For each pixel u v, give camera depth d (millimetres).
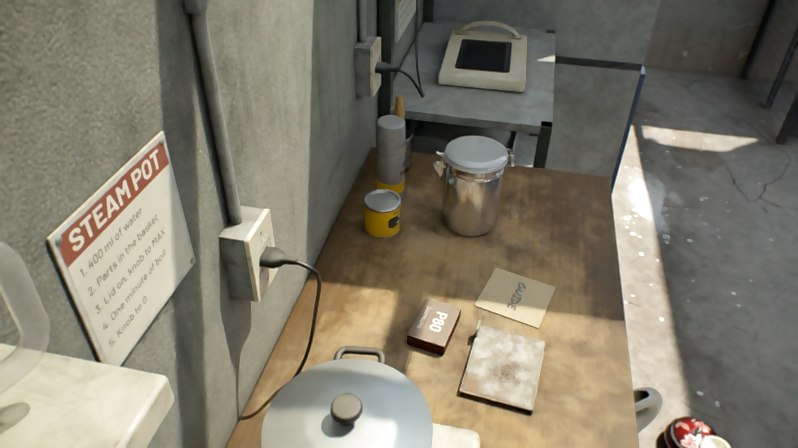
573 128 2339
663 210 2897
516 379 1009
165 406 314
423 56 1899
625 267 2569
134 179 591
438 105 1638
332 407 692
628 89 2204
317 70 1097
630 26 2073
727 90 3956
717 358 2188
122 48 552
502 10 2131
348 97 1327
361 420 712
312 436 695
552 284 1208
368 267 1238
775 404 2037
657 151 3329
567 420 962
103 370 314
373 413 720
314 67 1078
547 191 1465
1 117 432
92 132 528
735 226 2808
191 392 784
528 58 1901
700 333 2282
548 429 949
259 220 824
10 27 429
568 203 1427
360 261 1252
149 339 667
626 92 2212
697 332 2286
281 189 1002
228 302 858
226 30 740
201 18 649
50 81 473
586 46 2144
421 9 2087
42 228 486
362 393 743
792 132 3361
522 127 1569
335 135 1269
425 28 2091
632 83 2188
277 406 737
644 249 2665
